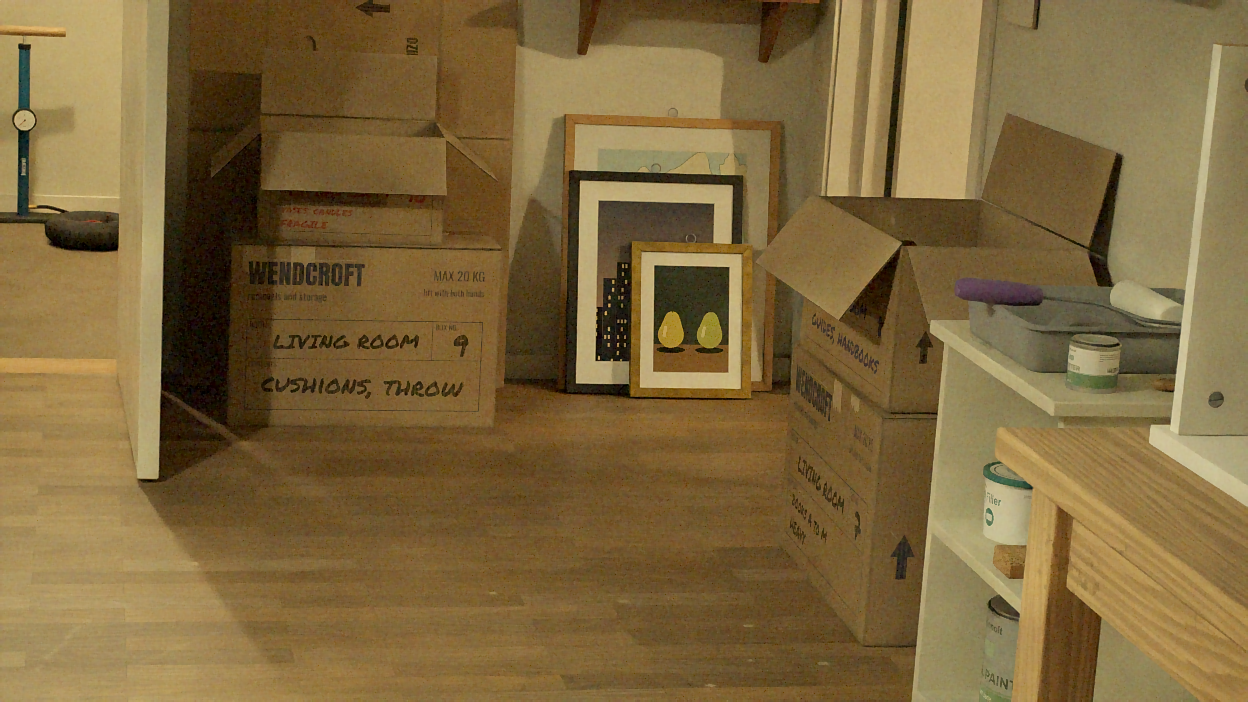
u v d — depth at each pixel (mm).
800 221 4335
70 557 4247
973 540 3515
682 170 5675
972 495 3608
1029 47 4398
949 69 5525
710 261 5651
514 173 5632
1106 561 2237
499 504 4720
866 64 5541
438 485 4821
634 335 5607
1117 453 2301
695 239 5656
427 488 4796
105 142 7425
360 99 5357
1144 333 3271
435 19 5474
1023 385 3205
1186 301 2294
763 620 4147
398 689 3728
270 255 5096
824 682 3872
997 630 3470
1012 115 4400
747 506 4811
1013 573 3345
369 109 5362
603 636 4019
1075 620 2339
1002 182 4377
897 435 3975
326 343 5161
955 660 3661
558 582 4278
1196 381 2299
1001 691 3473
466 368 5234
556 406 5496
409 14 5461
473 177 5538
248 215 5385
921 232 4444
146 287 4622
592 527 4610
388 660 3848
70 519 4459
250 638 3907
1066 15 4234
